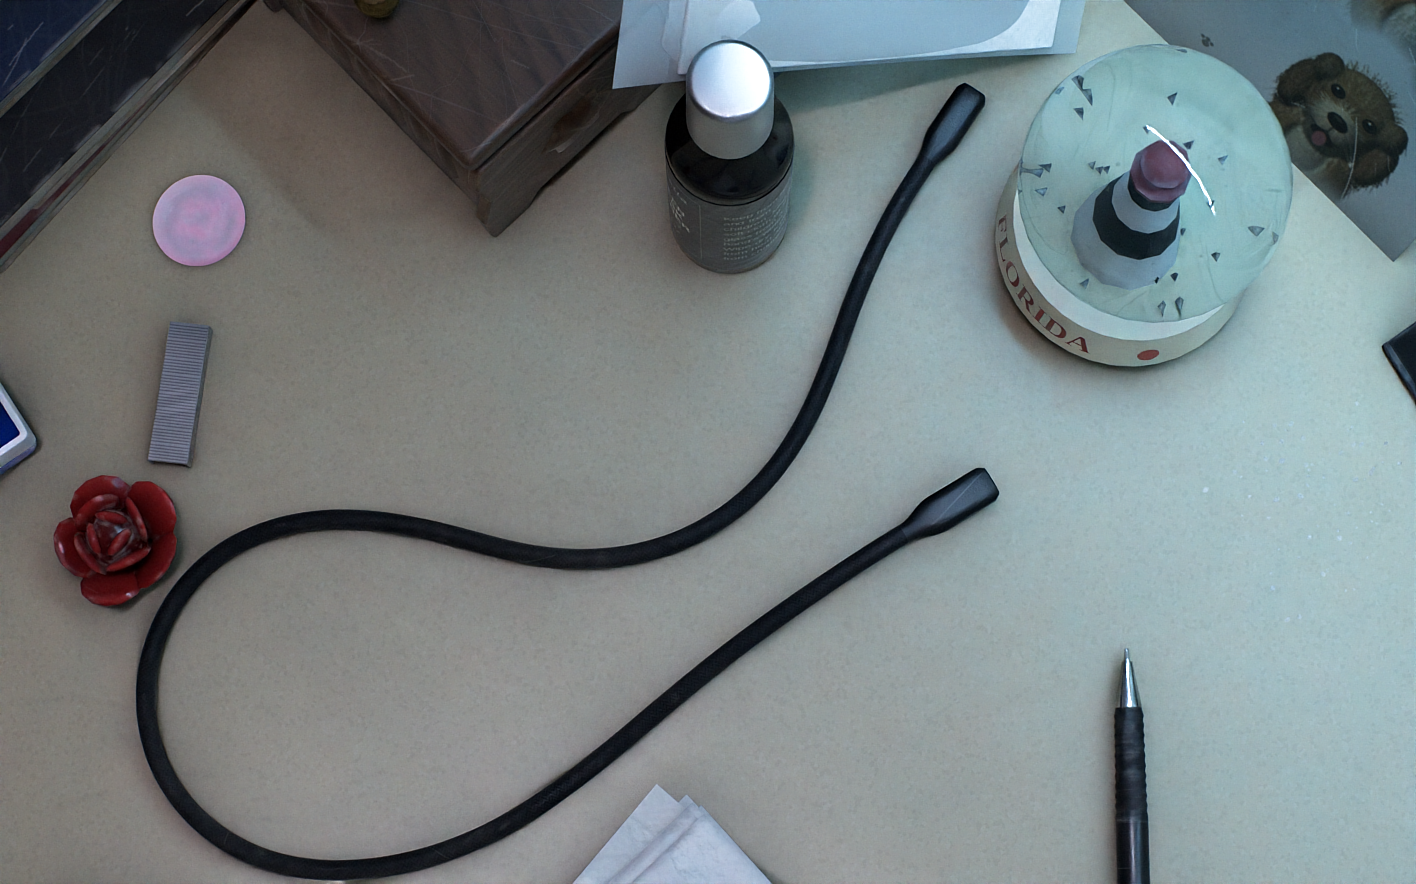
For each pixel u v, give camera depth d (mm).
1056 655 750
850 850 738
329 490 759
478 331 769
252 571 754
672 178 707
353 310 770
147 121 783
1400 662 750
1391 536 758
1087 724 746
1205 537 757
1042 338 770
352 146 781
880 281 773
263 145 781
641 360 768
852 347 769
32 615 751
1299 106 763
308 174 779
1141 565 756
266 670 748
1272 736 745
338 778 741
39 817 738
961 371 768
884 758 743
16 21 760
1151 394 766
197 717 745
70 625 750
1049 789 742
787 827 739
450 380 766
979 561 756
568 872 736
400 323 770
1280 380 768
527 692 747
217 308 770
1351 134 754
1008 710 746
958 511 749
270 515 757
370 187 779
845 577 747
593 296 772
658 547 749
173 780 734
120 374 766
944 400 766
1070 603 753
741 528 757
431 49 712
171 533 746
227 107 784
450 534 749
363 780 741
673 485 760
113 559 733
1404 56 717
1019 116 784
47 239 775
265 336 769
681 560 755
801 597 746
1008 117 784
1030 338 770
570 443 762
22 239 771
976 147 782
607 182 779
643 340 769
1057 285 737
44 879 734
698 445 762
